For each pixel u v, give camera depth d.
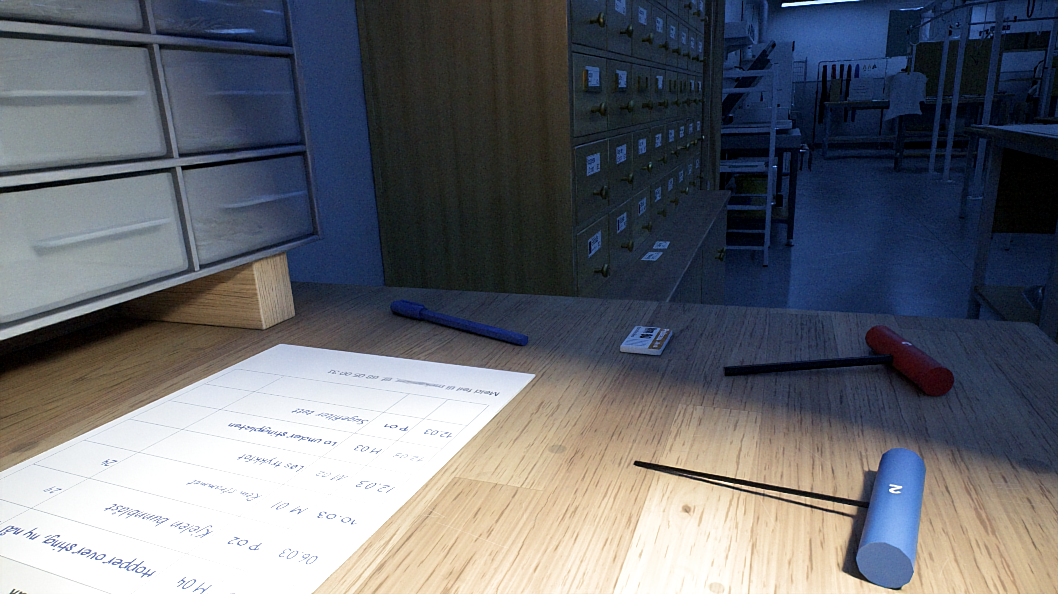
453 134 0.986
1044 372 0.407
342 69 0.967
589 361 0.456
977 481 0.298
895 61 12.500
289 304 0.577
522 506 0.295
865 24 12.497
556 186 0.955
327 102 0.939
